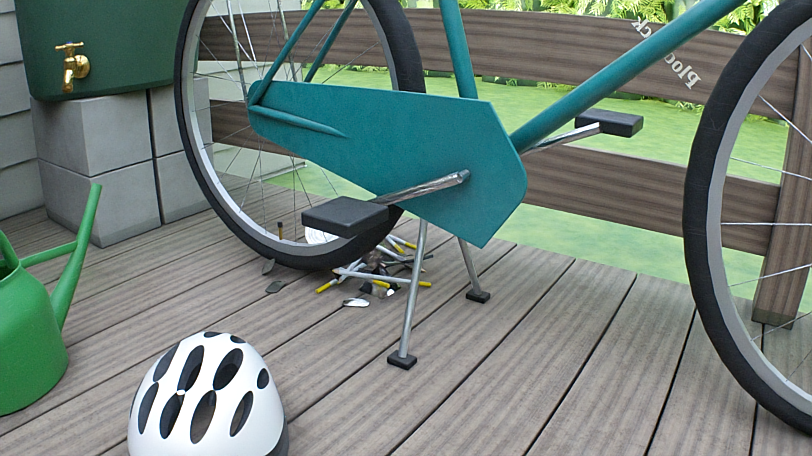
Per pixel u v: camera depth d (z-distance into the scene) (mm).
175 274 1123
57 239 1276
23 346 672
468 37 1153
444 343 914
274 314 989
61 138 1215
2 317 642
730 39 864
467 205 800
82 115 1115
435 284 1110
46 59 1086
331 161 918
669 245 1728
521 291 1084
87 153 1147
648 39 634
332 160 917
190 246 1261
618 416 728
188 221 1411
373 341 917
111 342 868
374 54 1295
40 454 597
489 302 1044
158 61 1208
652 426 702
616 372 827
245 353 665
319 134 916
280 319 974
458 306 1030
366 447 682
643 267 1575
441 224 835
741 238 954
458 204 808
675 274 1529
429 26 1195
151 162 1307
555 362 859
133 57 1153
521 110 4011
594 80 686
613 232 1831
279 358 862
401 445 687
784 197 857
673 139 3296
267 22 1453
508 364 857
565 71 1061
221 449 551
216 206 1191
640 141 3187
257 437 594
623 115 831
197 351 644
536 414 742
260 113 961
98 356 826
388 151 849
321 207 824
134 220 1296
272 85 945
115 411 705
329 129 898
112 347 855
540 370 840
